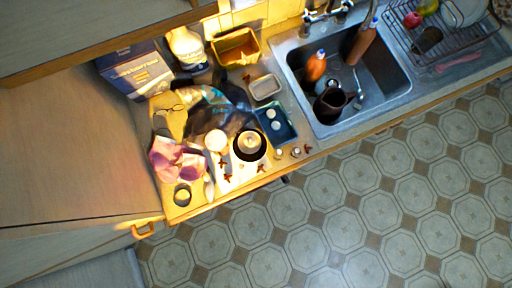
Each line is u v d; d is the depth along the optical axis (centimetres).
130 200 66.7
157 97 96.4
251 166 89.8
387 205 174.9
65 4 33.0
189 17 43.5
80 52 40.6
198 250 166.6
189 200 86.8
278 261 165.3
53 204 41.5
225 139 81.5
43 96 50.3
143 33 42.5
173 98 96.4
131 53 74.7
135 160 80.5
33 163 41.0
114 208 58.0
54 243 47.3
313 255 166.4
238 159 90.4
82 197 49.0
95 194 53.3
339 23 104.6
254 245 167.7
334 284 162.1
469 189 178.1
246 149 85.8
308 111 95.2
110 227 58.4
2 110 39.5
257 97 96.2
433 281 162.9
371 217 172.8
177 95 96.7
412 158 183.5
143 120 94.0
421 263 165.6
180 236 168.8
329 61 120.1
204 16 44.8
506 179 180.1
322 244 168.1
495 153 184.9
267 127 93.3
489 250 167.9
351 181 178.9
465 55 102.2
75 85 64.0
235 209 173.5
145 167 86.1
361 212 173.6
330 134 92.7
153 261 164.8
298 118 94.7
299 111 95.4
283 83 98.3
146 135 92.6
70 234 45.8
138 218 67.1
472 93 197.0
